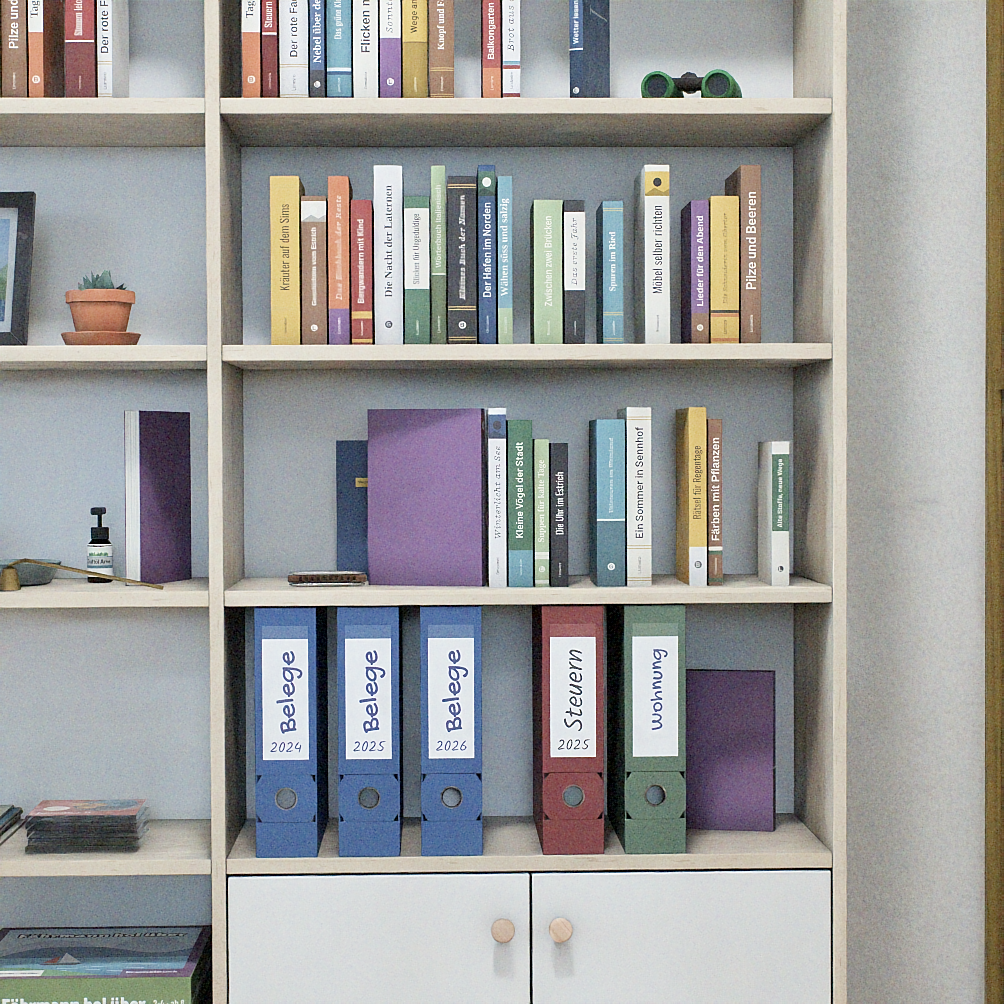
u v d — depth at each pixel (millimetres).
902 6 3040
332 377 3005
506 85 2726
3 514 2995
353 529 2911
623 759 2755
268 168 2994
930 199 3048
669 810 2738
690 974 2738
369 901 2722
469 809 2730
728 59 3010
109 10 2723
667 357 2717
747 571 3031
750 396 3024
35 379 2991
